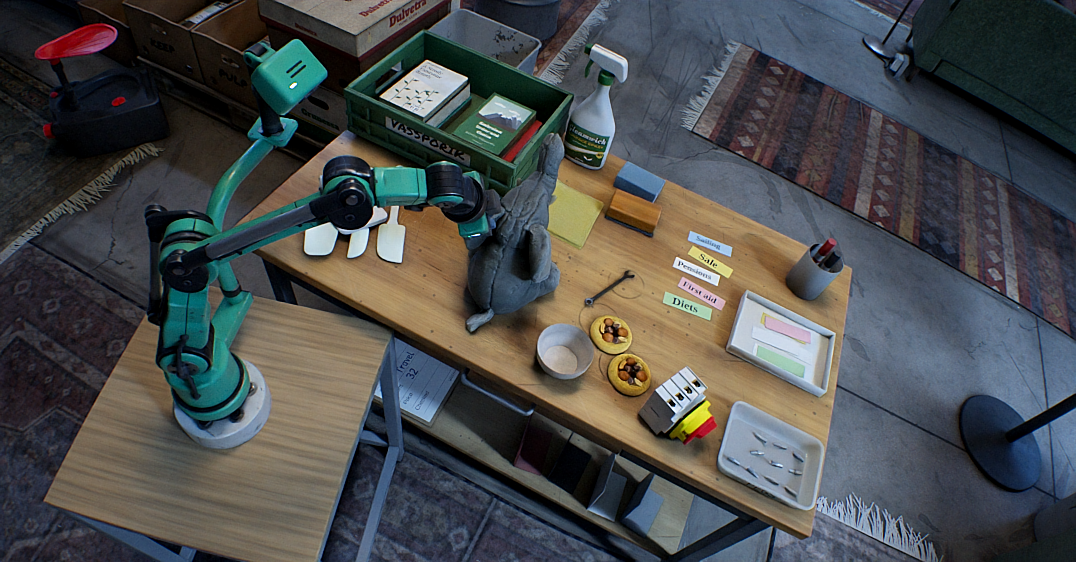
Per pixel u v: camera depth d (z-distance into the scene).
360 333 1.022
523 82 1.277
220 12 2.018
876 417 1.981
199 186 2.010
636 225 1.201
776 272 1.221
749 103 3.000
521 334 1.010
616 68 1.106
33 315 1.598
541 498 1.605
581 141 1.247
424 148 1.146
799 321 1.137
